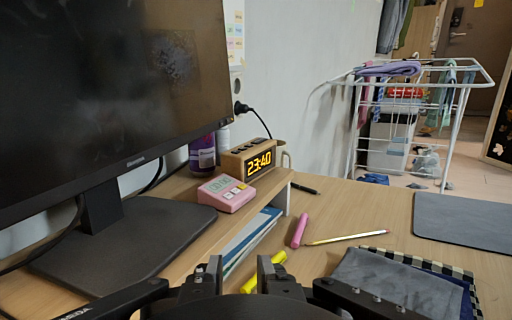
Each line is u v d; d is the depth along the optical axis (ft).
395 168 9.325
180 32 1.593
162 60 1.494
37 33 1.019
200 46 1.743
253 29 3.162
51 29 1.054
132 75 1.345
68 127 1.117
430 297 1.618
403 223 2.336
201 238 1.561
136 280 1.240
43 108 1.043
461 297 1.657
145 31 1.394
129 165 1.361
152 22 1.427
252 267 1.915
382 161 9.413
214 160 2.234
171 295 0.472
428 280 1.713
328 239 2.118
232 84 2.743
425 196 2.680
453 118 15.250
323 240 2.108
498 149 11.177
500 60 14.433
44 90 1.043
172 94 1.568
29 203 1.028
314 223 2.348
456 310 1.583
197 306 0.197
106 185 1.553
